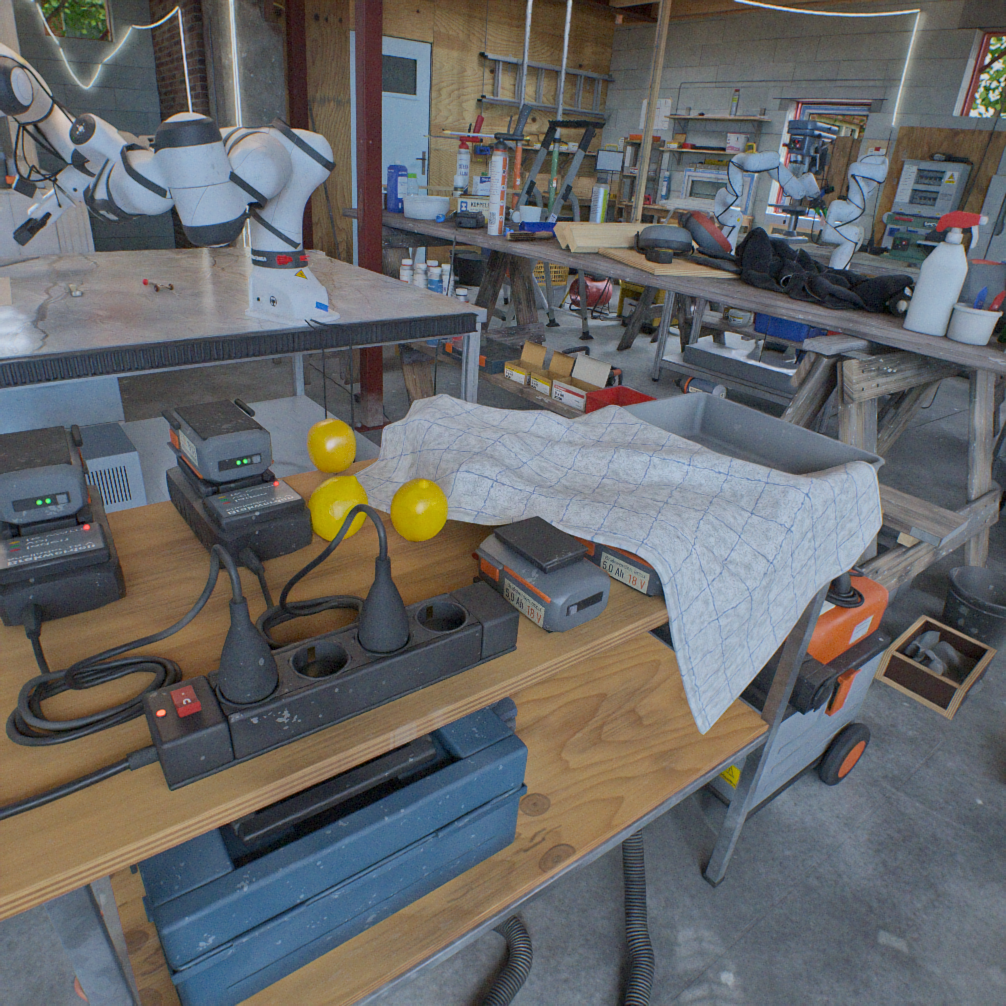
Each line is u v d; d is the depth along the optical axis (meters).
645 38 7.160
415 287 1.970
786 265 1.961
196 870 0.604
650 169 7.468
